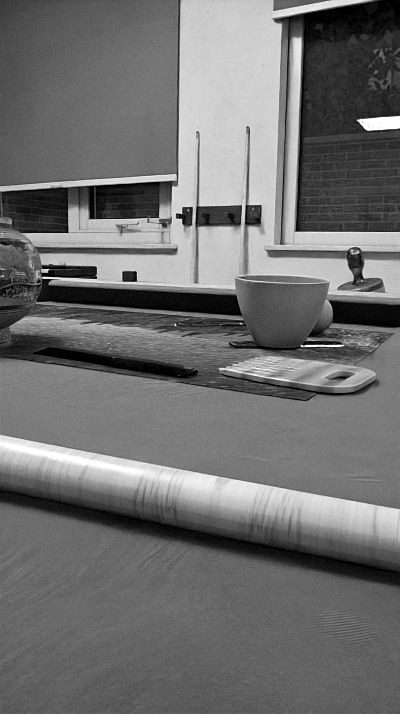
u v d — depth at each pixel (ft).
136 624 0.466
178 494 0.609
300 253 6.487
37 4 7.722
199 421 1.049
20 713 0.369
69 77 7.636
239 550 0.590
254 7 6.285
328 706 0.381
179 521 0.611
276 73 6.287
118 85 7.269
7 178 8.478
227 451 0.890
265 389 1.299
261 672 0.413
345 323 2.662
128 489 0.629
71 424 1.014
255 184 6.621
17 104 8.163
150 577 0.536
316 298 1.751
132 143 7.298
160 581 0.530
